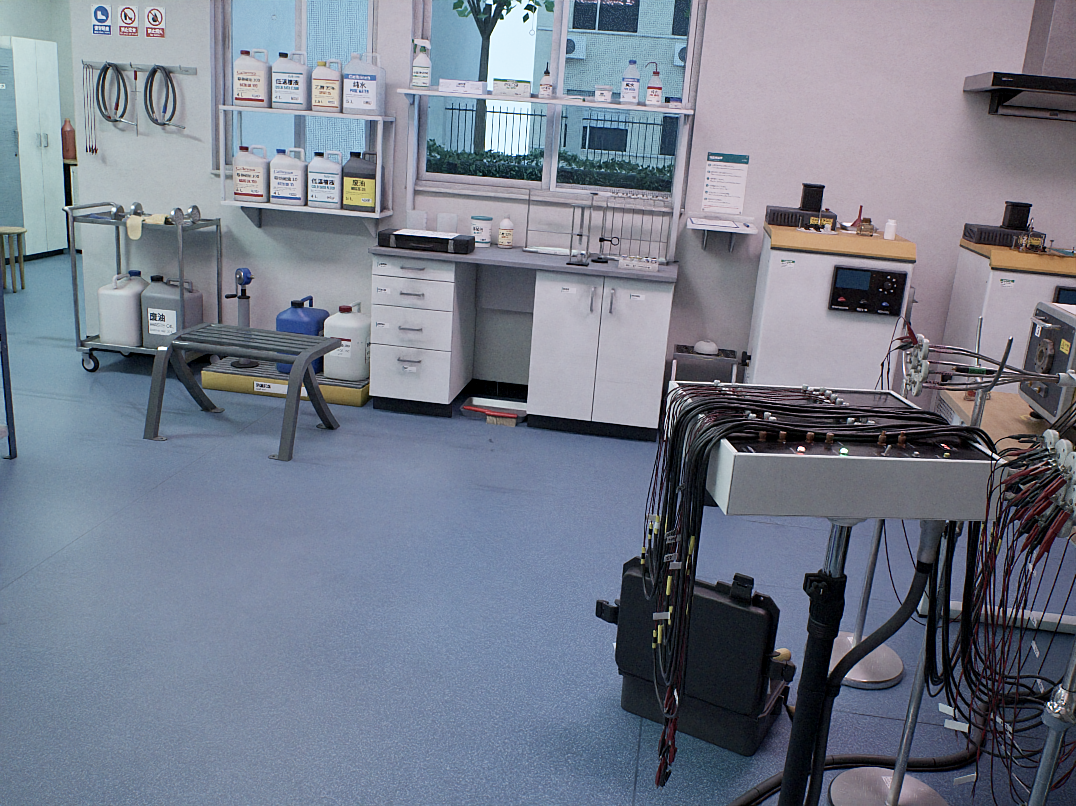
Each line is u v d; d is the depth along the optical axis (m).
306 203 5.125
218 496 3.764
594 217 5.063
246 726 2.391
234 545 3.362
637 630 2.433
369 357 5.144
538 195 5.121
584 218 5.073
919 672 2.126
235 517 3.587
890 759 2.416
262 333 4.582
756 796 2.254
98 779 2.158
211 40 5.131
